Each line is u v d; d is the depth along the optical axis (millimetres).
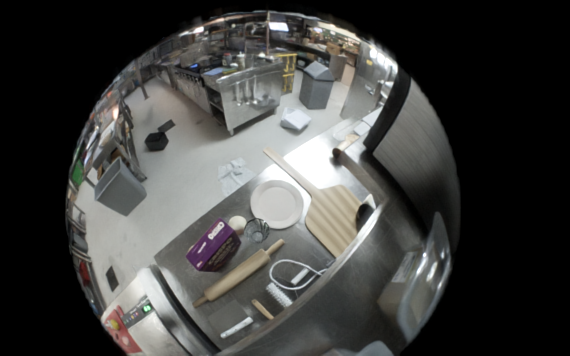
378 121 225
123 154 1282
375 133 250
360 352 151
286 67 1896
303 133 2095
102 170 1306
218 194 1751
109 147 1085
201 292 599
